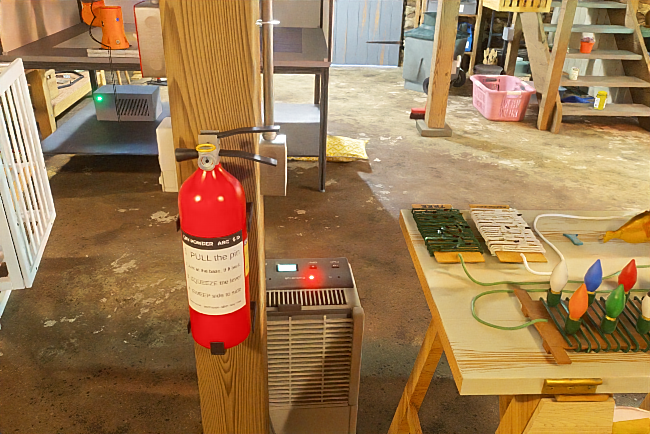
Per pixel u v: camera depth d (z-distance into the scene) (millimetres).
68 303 2401
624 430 1371
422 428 1842
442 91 4459
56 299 2424
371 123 4852
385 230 3083
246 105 891
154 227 3038
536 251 1173
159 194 3421
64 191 3421
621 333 929
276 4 4193
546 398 939
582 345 910
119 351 2137
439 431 1833
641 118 4980
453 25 4226
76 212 3172
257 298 1065
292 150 3514
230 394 1176
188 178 871
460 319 995
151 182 3580
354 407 1581
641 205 3477
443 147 4344
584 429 965
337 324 1440
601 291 1080
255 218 985
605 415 951
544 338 925
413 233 1281
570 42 6364
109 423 1824
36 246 2342
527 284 1099
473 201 3460
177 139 912
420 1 6712
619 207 3441
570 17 4384
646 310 904
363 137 4506
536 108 5445
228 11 824
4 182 1946
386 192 3544
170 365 2076
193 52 849
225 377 1154
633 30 5092
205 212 843
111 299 2436
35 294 2453
